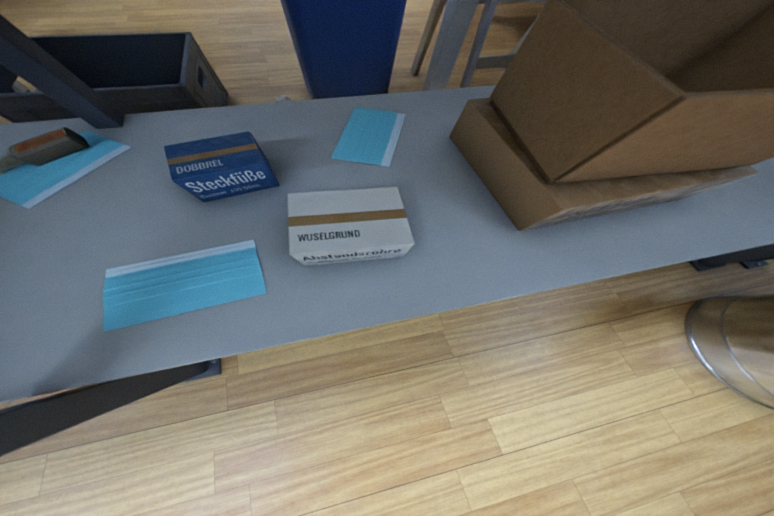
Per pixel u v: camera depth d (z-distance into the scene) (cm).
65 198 29.2
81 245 26.6
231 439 34.5
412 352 40.8
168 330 23.0
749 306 39.6
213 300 24.4
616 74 16.8
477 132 31.1
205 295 24.6
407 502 32.3
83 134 34.1
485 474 34.0
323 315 24.3
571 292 47.0
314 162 33.7
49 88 28.6
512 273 27.3
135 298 23.9
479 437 35.9
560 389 39.3
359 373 39.0
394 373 39.3
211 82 59.0
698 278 49.6
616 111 17.3
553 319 44.4
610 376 40.5
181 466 33.0
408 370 39.6
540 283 26.9
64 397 20.1
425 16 99.0
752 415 38.8
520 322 43.9
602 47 17.3
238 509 31.3
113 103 46.0
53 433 18.8
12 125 34.4
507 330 43.2
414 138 36.9
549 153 23.2
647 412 38.3
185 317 23.7
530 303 45.6
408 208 30.8
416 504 32.3
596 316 45.1
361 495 32.5
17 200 28.6
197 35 84.3
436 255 28.0
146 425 34.8
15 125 34.4
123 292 24.0
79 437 33.9
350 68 57.5
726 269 50.9
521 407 37.9
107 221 28.1
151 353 22.1
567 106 20.6
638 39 24.7
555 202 23.9
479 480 33.7
